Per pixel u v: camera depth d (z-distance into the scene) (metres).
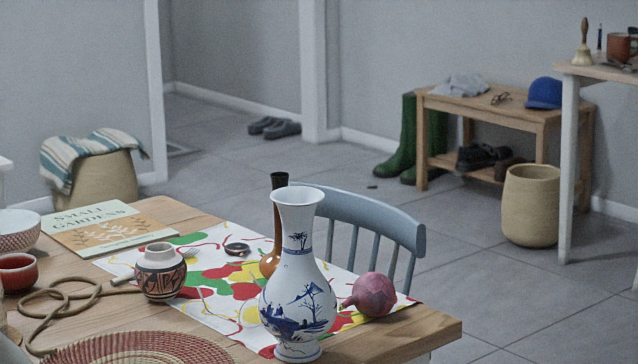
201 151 5.539
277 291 1.597
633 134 4.329
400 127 5.383
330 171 5.172
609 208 4.481
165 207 2.341
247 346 1.686
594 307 3.618
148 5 4.820
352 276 1.937
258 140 5.730
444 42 5.037
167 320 1.787
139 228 2.199
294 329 1.588
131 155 4.938
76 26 4.626
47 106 4.615
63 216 2.279
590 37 4.397
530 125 4.298
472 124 4.973
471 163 4.648
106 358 1.645
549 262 4.013
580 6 4.404
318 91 5.564
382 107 5.455
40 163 4.520
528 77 4.693
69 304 1.856
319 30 5.486
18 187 4.603
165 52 6.824
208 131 5.931
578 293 3.733
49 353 1.655
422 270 3.971
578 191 4.491
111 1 4.710
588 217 4.472
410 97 5.036
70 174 4.380
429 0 5.057
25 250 2.044
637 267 3.941
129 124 4.898
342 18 5.554
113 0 4.715
